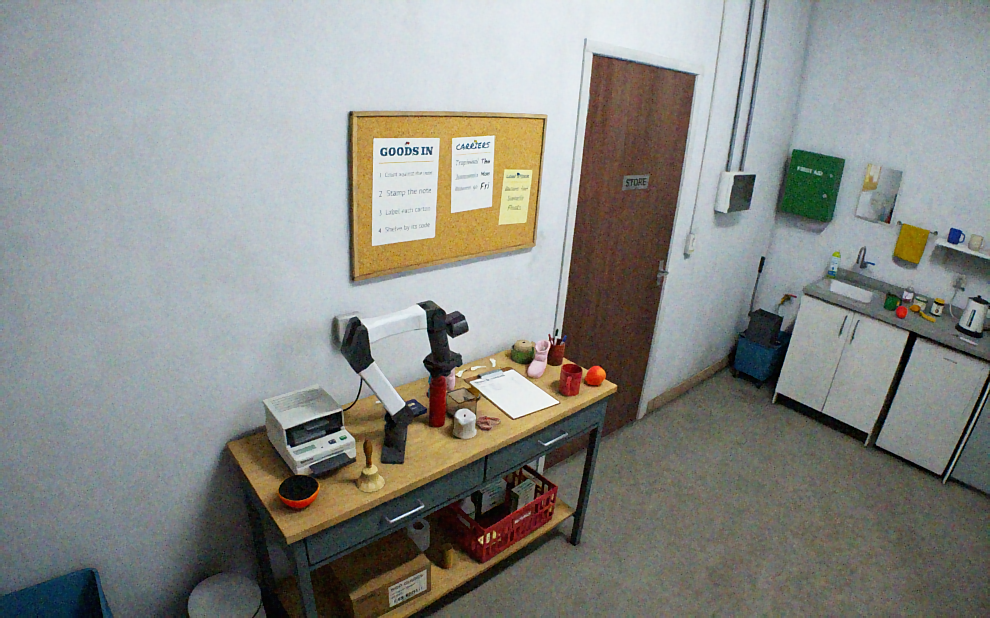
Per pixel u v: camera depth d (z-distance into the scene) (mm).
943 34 2830
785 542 2526
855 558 2405
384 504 1545
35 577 1342
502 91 1921
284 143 1479
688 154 2865
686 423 3514
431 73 1708
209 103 1304
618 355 3091
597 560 2415
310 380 1806
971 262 3028
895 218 3360
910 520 2644
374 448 1699
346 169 1636
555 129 2161
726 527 2630
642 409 3509
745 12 2831
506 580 2284
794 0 3201
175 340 1454
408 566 1898
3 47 949
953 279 3138
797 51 3448
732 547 2501
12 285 1119
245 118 1381
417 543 2144
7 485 1229
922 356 2942
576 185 2338
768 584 2279
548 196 2267
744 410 3697
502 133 1969
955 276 3102
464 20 1712
